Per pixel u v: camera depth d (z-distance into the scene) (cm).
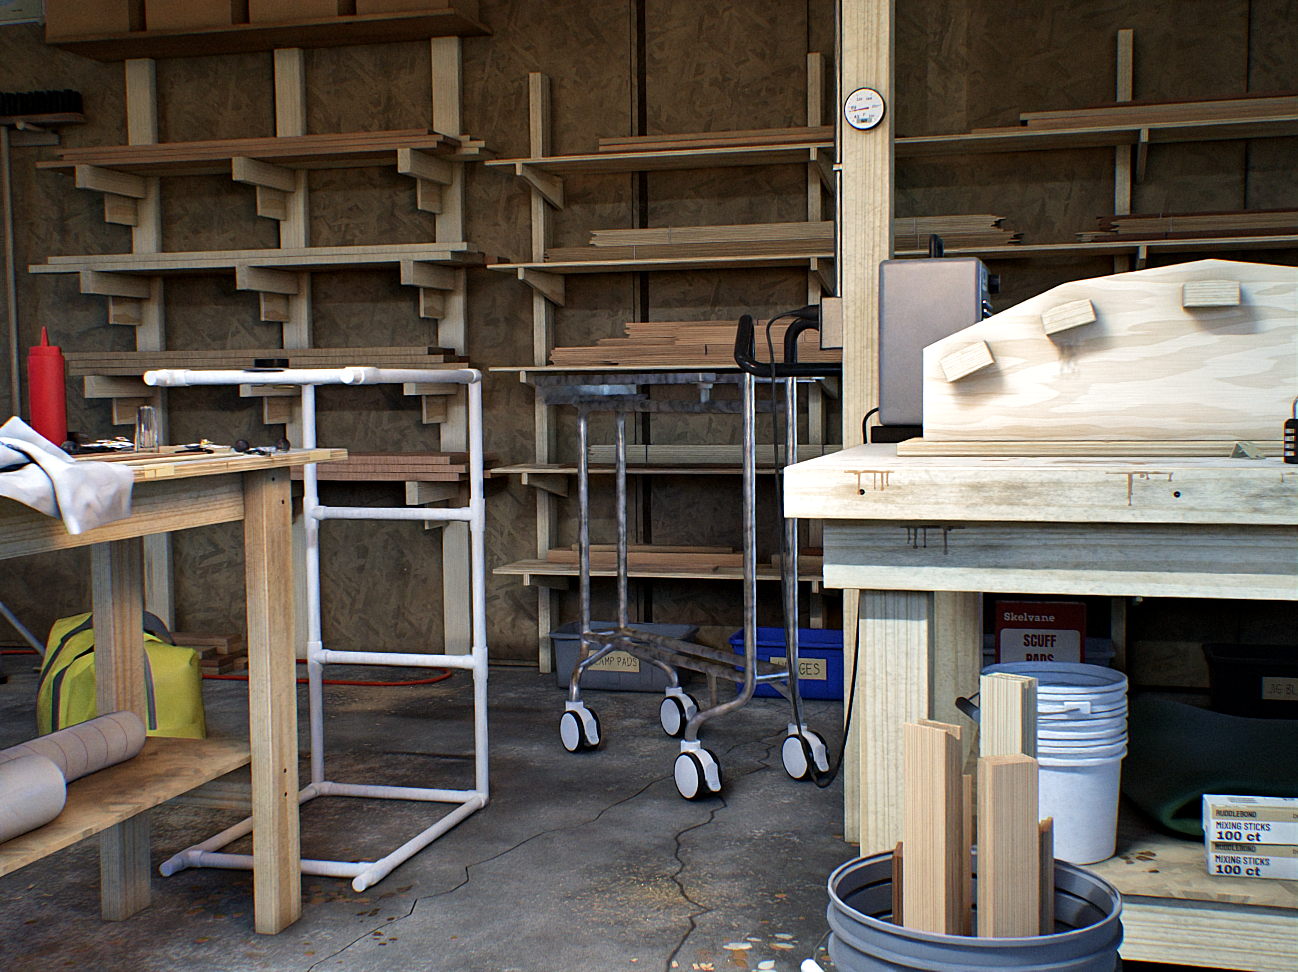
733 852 298.6
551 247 483.8
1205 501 179.9
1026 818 155.1
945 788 155.7
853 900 172.9
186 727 339.3
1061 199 443.5
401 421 503.9
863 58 293.5
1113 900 162.2
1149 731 254.8
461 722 416.3
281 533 257.7
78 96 521.8
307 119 505.6
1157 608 444.0
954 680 295.3
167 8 485.2
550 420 484.0
